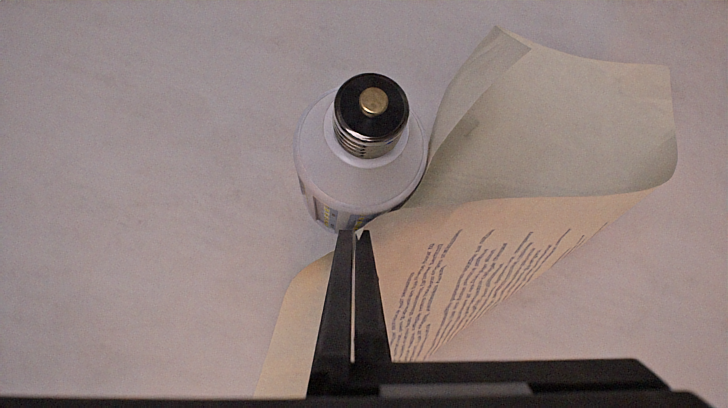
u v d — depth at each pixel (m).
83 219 0.251
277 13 0.293
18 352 0.233
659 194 0.302
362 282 0.093
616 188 0.247
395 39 0.300
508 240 0.188
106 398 0.054
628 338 0.278
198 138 0.269
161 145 0.265
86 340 0.239
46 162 0.255
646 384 0.067
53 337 0.237
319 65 0.289
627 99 0.266
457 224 0.165
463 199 0.262
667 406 0.055
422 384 0.066
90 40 0.273
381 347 0.086
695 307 0.288
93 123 0.263
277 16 0.292
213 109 0.274
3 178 0.250
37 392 0.230
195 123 0.271
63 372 0.234
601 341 0.275
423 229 0.160
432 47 0.302
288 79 0.284
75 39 0.272
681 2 0.338
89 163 0.258
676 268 0.292
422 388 0.064
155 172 0.262
